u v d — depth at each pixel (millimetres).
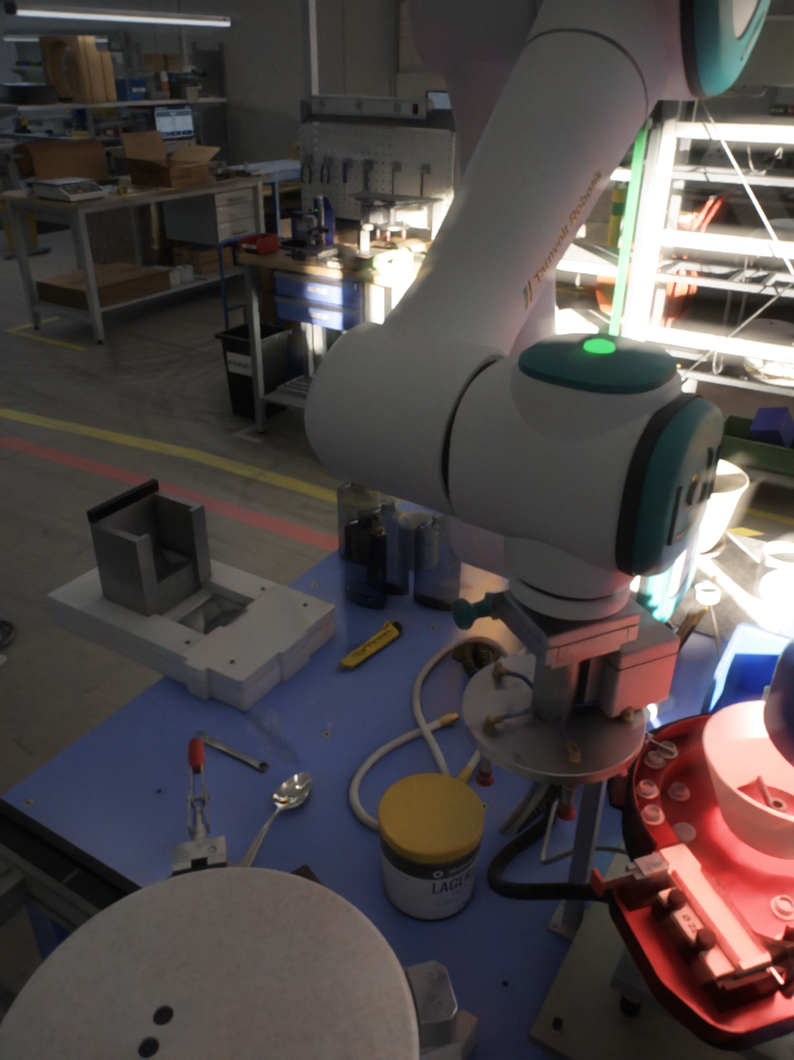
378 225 3822
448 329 670
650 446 542
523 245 700
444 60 906
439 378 632
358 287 3714
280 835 1120
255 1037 678
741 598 1619
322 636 1473
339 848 1103
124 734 1283
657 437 543
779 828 706
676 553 600
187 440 4336
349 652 1465
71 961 733
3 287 7098
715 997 653
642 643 711
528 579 642
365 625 1535
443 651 1438
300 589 1636
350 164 4000
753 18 808
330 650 1469
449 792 1023
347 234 4788
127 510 1479
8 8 4878
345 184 4060
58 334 5939
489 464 603
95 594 1506
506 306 699
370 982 719
